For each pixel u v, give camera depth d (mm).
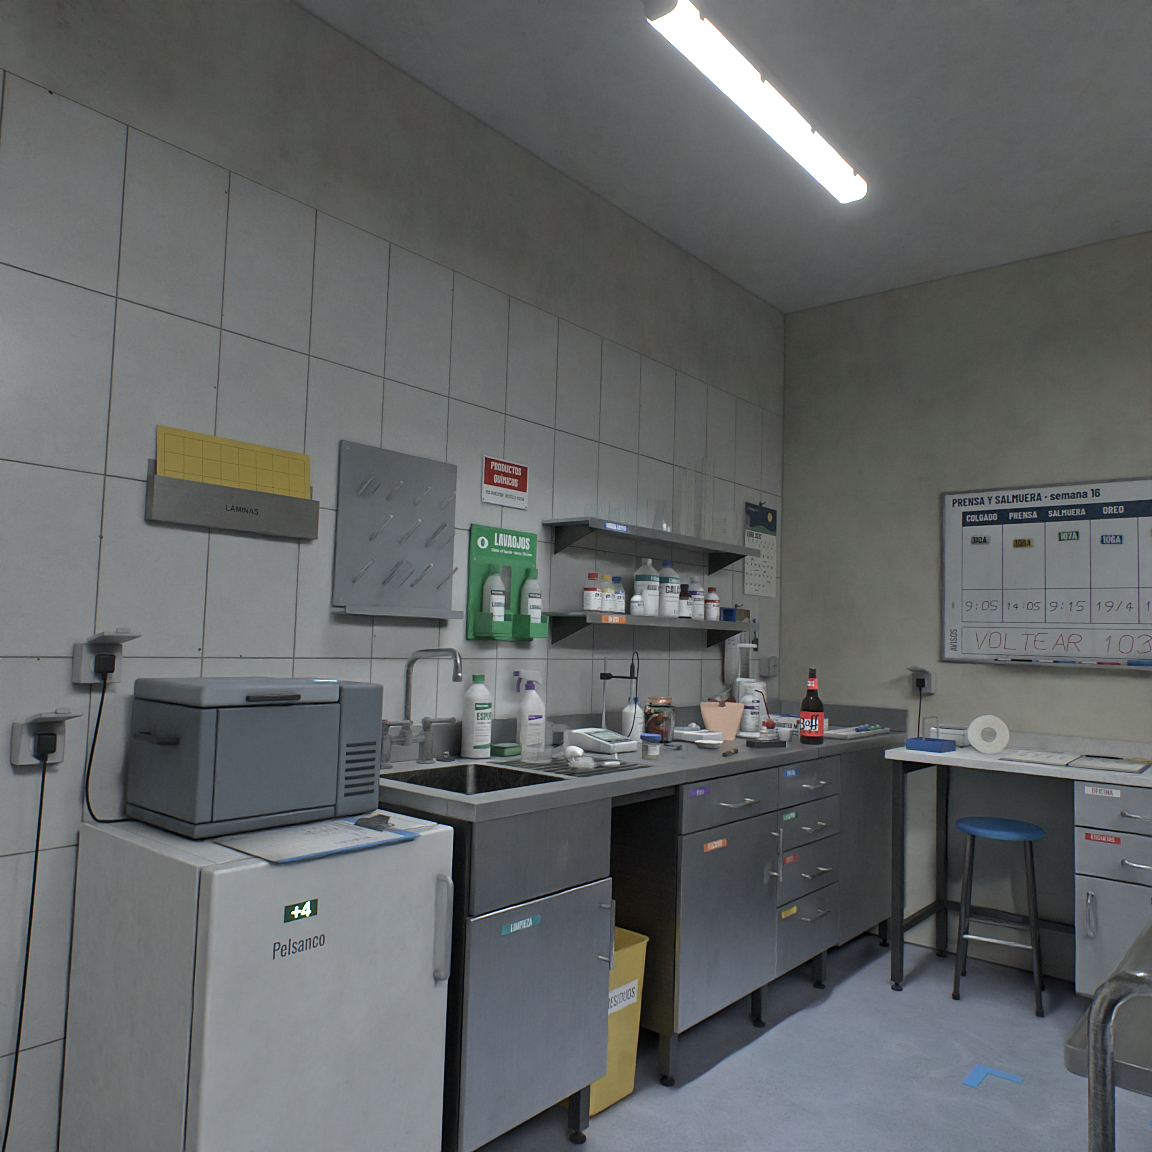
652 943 2595
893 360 4085
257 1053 1577
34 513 1855
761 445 4248
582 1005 2205
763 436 4265
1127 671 3414
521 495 2968
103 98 1975
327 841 1750
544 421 3071
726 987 2725
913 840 3879
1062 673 3555
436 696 2679
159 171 2068
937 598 3885
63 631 1893
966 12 2311
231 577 2185
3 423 1814
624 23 2392
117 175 1996
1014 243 3610
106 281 1974
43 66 1884
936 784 3767
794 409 4387
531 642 3000
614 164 3103
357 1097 1735
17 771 1822
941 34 2397
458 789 2509
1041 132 2834
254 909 1578
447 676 2712
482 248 2859
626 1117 2385
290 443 2316
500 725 2852
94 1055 1758
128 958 1696
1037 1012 3130
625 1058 2485
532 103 2763
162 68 2078
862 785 3544
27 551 1843
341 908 1716
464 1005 1925
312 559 2360
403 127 2622
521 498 2968
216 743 1758
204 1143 1501
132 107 2023
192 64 2133
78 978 1827
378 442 2532
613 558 3352
